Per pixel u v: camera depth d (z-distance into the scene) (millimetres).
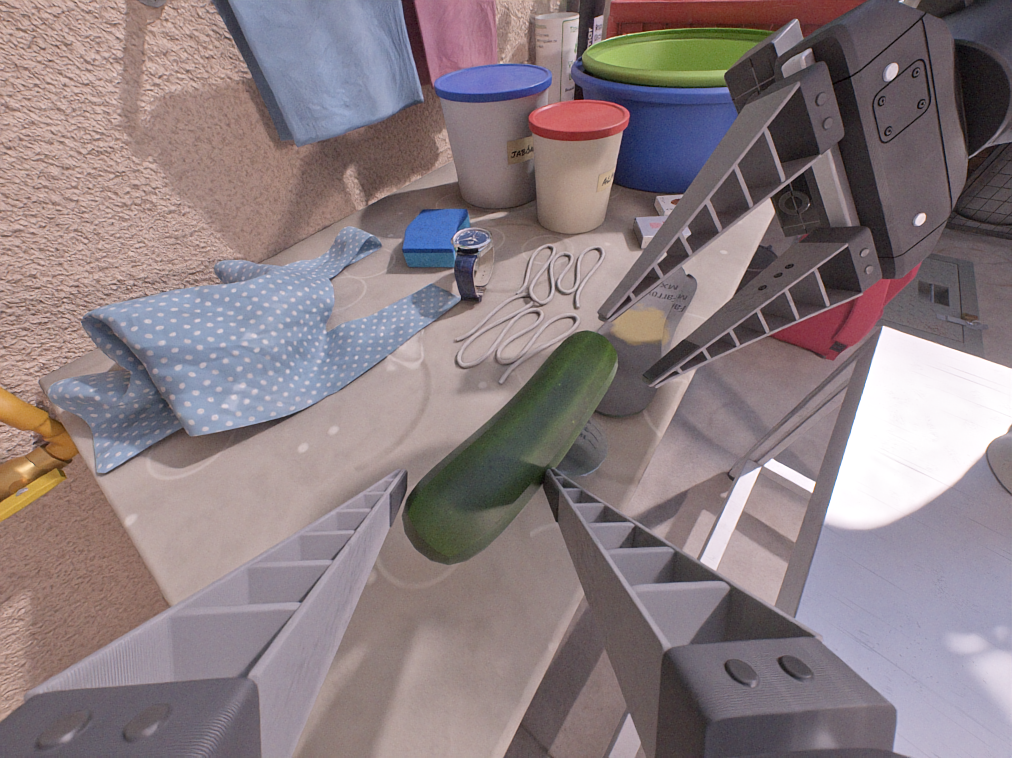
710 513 977
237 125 389
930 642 332
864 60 133
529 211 504
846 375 638
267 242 462
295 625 67
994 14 136
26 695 52
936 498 412
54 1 274
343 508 121
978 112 146
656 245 162
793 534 932
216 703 51
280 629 71
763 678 57
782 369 1277
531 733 726
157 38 320
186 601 72
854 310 1105
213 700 52
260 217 443
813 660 61
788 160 160
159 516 250
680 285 358
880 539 388
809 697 54
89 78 300
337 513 117
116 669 61
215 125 375
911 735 295
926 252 171
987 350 1277
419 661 190
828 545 387
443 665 188
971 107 147
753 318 180
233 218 421
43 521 399
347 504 123
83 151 314
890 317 1403
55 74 287
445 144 625
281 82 349
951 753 288
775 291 172
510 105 414
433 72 475
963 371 521
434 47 464
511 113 421
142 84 324
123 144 330
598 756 700
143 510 253
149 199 359
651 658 67
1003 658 322
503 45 637
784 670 59
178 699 52
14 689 447
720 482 1030
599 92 441
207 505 253
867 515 404
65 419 311
